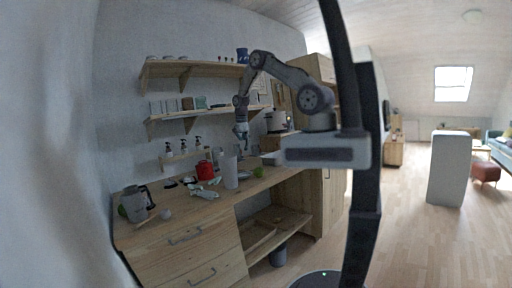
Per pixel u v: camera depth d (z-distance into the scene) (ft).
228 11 4.514
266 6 4.916
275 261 4.134
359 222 1.499
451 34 4.452
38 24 0.284
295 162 1.522
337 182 5.130
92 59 2.393
